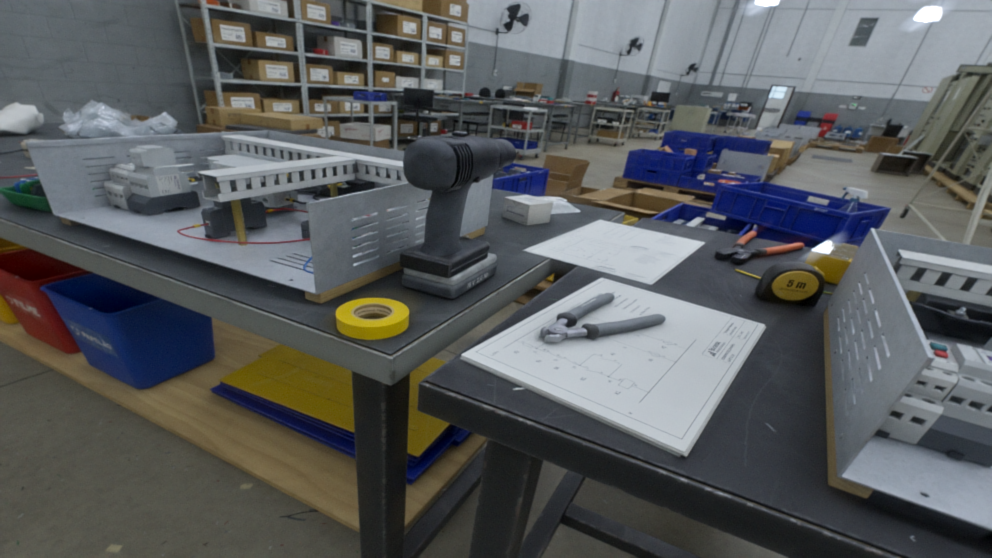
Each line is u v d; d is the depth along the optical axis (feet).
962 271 1.553
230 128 14.890
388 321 1.636
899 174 28.169
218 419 3.817
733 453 1.237
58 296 3.748
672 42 54.359
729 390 1.505
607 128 43.804
